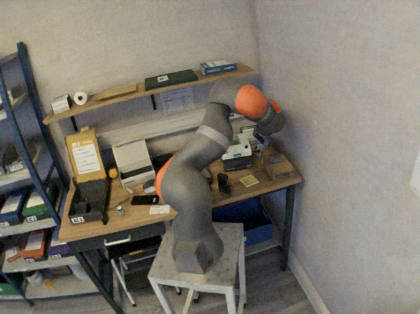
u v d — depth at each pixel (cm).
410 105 69.7
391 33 67.5
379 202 96.1
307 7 108.9
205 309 181.3
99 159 162.4
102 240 139.6
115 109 174.7
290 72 145.4
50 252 164.8
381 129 87.5
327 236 144.9
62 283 191.3
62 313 179.6
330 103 116.9
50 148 165.6
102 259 218.1
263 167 163.6
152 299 192.5
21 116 157.1
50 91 156.1
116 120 178.4
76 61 152.4
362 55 86.2
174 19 156.0
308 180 156.3
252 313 173.2
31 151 143.5
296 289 183.5
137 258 229.4
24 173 130.1
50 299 191.0
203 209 101.3
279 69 157.1
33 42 137.2
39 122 155.2
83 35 145.8
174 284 114.7
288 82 151.1
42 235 178.4
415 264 75.0
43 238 175.7
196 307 183.5
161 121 182.6
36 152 150.3
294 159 168.9
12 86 145.5
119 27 149.9
